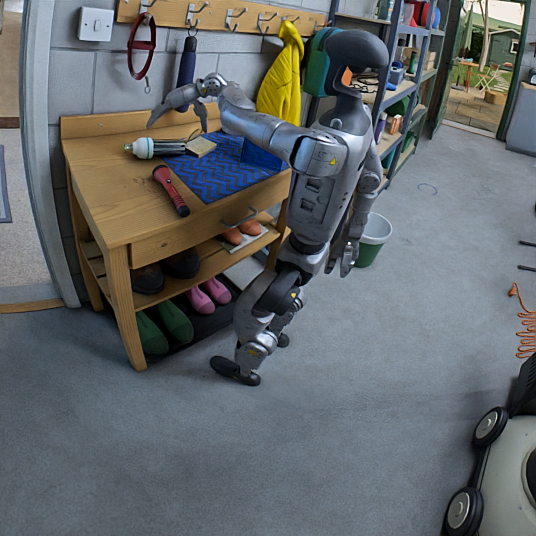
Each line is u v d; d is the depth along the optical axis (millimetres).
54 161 618
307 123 1579
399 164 2244
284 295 452
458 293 865
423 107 2639
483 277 936
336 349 631
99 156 620
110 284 398
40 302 507
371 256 1139
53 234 578
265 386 436
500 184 1983
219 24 1004
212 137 891
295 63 1201
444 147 2875
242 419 261
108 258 387
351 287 1006
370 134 566
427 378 382
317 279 1059
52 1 592
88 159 591
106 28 688
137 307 439
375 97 1343
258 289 467
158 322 662
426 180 2130
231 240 765
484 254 1130
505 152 2711
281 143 460
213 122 1012
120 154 660
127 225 427
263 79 1250
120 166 609
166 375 412
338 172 464
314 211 490
